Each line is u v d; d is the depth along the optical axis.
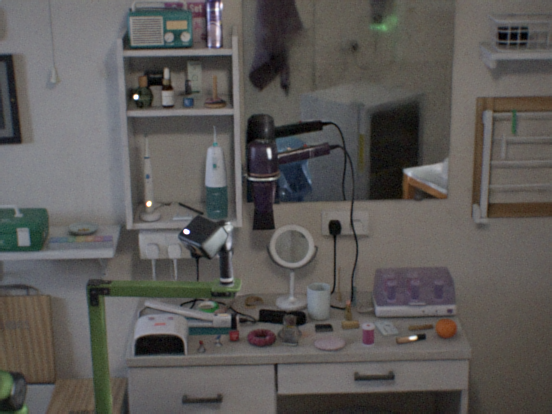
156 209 3.371
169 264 3.505
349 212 3.429
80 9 3.246
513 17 3.288
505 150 3.347
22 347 3.547
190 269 3.513
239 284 2.406
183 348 3.159
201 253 2.308
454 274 3.542
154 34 3.086
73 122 3.352
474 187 3.439
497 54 3.142
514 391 3.680
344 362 3.153
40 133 3.360
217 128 3.361
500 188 3.455
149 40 3.090
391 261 3.522
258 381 3.165
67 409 3.383
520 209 3.466
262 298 3.503
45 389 3.570
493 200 3.467
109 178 3.411
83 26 3.262
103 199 3.432
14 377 2.462
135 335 3.118
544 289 3.567
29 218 3.258
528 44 3.151
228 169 3.403
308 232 3.375
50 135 3.363
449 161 3.423
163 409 3.185
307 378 3.166
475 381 3.665
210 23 3.091
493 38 3.221
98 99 3.332
